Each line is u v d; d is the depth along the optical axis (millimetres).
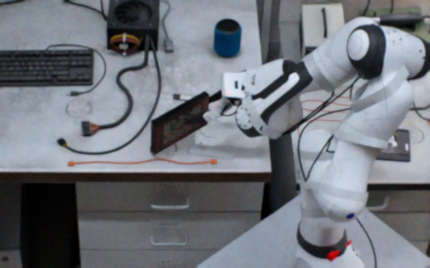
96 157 3301
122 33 3557
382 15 3651
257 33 3681
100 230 3502
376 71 2687
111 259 3599
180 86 3507
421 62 2753
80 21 3689
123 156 3307
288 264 3102
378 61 2679
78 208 3431
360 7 3843
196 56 3599
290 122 3009
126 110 3430
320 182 2811
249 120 2948
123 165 3284
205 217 3477
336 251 2975
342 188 2772
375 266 2959
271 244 3150
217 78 3536
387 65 2695
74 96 3461
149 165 3288
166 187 3380
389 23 3647
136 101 3457
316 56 2869
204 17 3723
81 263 3608
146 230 3509
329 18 3667
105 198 3404
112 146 3331
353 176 2775
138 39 3574
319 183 2812
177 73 3544
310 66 2856
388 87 2685
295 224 3201
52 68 3508
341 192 2767
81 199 3404
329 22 3654
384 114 2706
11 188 3862
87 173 3263
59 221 4283
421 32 3663
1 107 3419
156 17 3582
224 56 3584
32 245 4202
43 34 3641
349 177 2774
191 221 3487
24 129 3363
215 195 3411
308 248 2985
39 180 3276
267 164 3308
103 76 3518
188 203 3403
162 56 3593
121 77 3523
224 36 3529
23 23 3673
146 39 3545
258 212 3469
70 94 3458
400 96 2691
